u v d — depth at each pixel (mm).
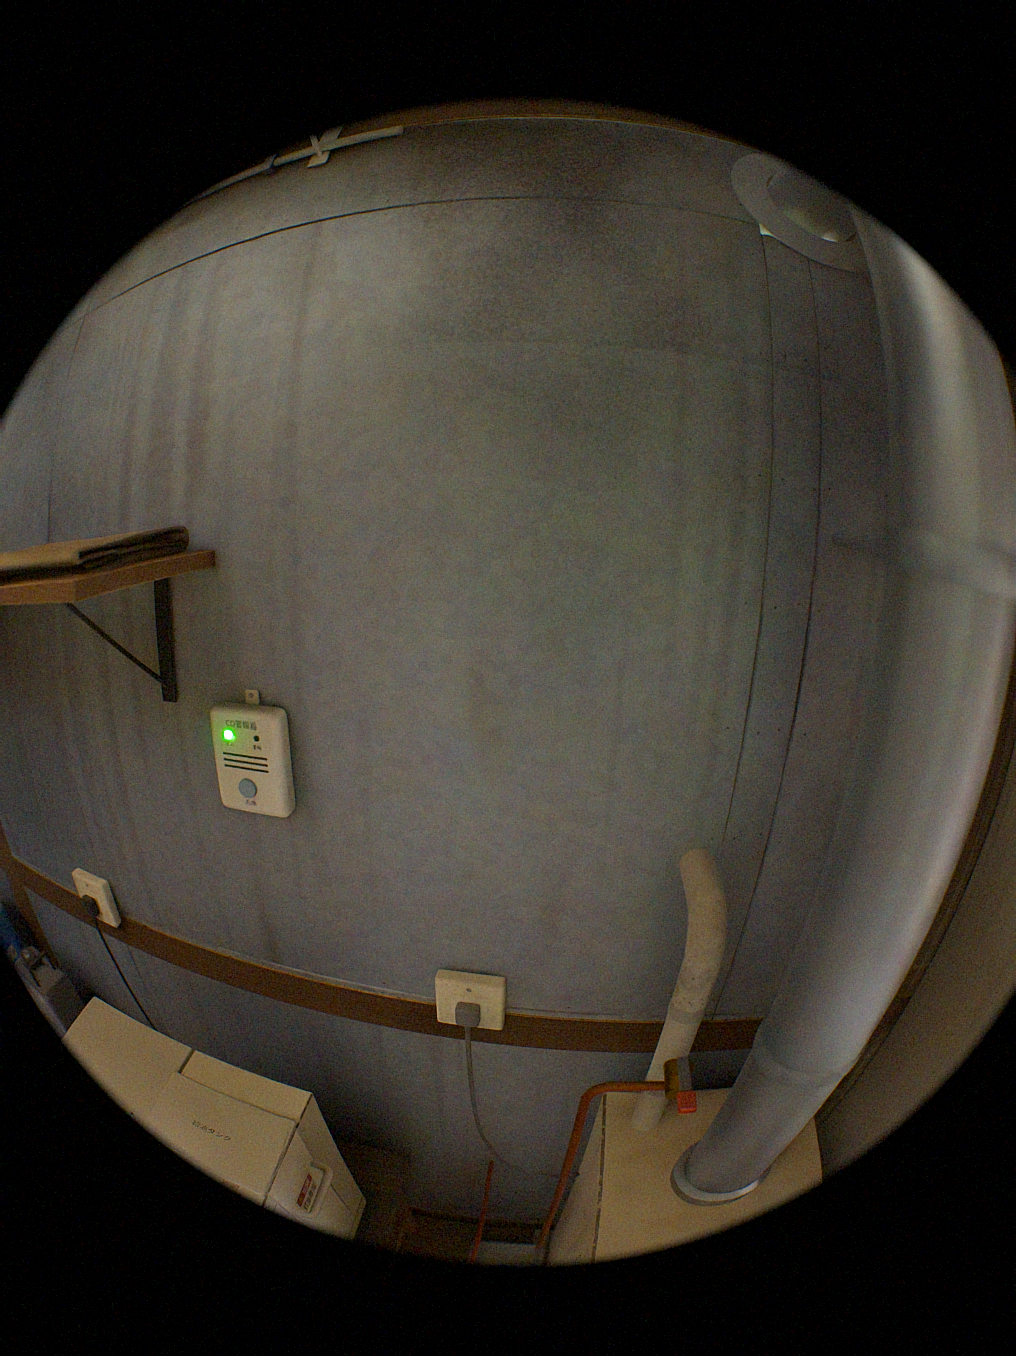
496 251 463
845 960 337
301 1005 735
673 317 467
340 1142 822
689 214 429
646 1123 579
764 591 530
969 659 266
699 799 589
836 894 350
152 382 523
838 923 344
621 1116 613
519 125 402
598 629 554
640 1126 584
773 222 411
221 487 551
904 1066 565
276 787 597
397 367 505
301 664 593
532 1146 795
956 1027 475
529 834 618
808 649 537
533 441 514
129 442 544
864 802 331
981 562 248
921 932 317
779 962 638
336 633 580
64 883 760
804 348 458
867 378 456
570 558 539
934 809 291
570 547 537
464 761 602
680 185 417
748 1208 405
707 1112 604
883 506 490
